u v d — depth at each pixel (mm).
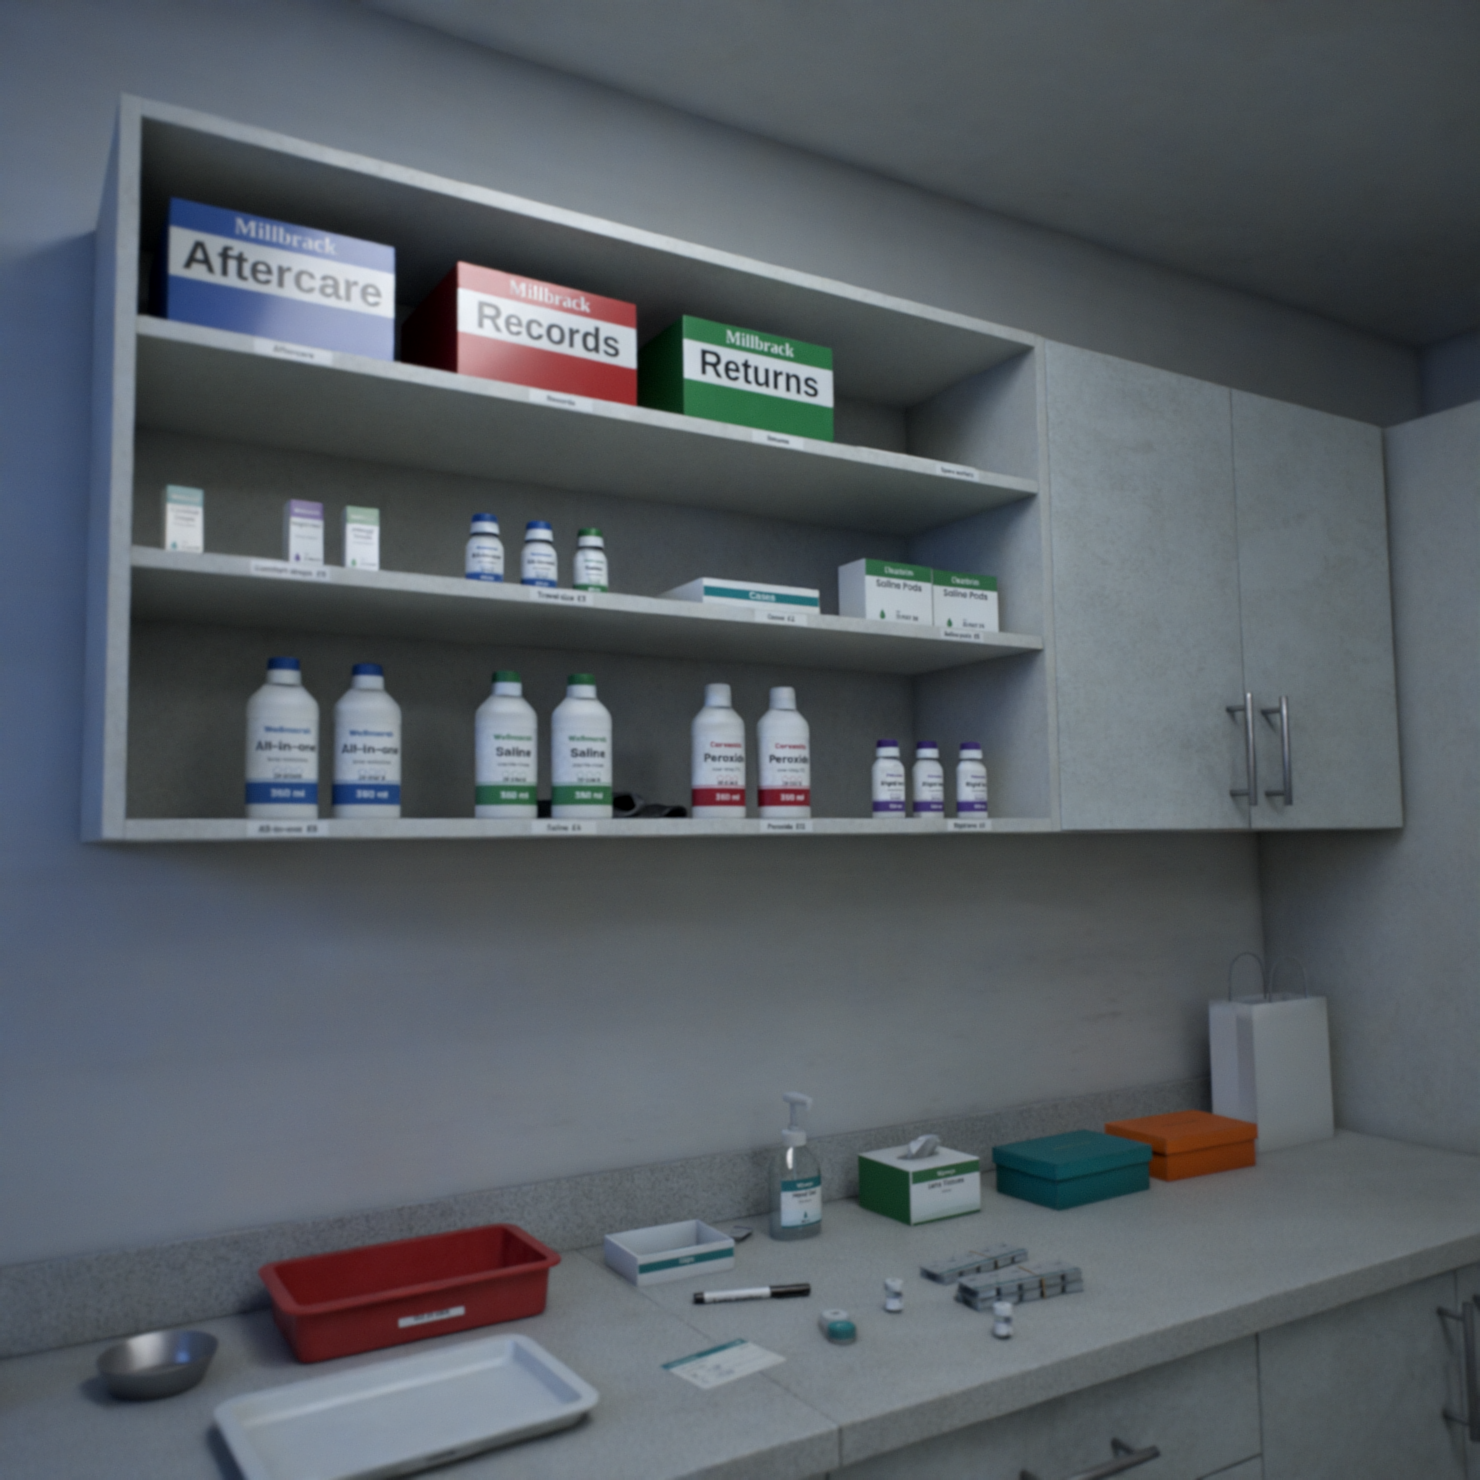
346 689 1538
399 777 1350
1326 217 2208
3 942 1341
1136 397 1875
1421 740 2139
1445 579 2111
